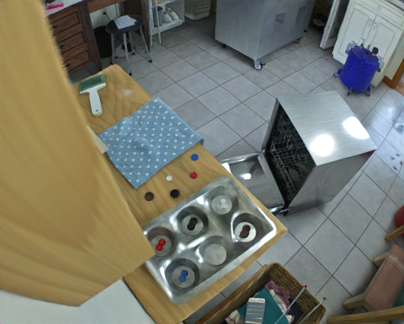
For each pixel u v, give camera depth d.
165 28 2.540
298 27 2.189
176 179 0.616
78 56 1.817
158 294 0.467
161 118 0.712
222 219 0.533
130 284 0.475
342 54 2.217
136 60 2.223
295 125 1.046
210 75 2.092
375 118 1.901
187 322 1.089
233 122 1.797
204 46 2.361
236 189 0.573
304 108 1.108
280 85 2.053
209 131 1.747
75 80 2.080
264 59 2.266
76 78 2.096
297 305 0.878
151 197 0.586
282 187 1.343
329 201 1.437
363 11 1.730
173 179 0.616
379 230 1.342
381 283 0.919
